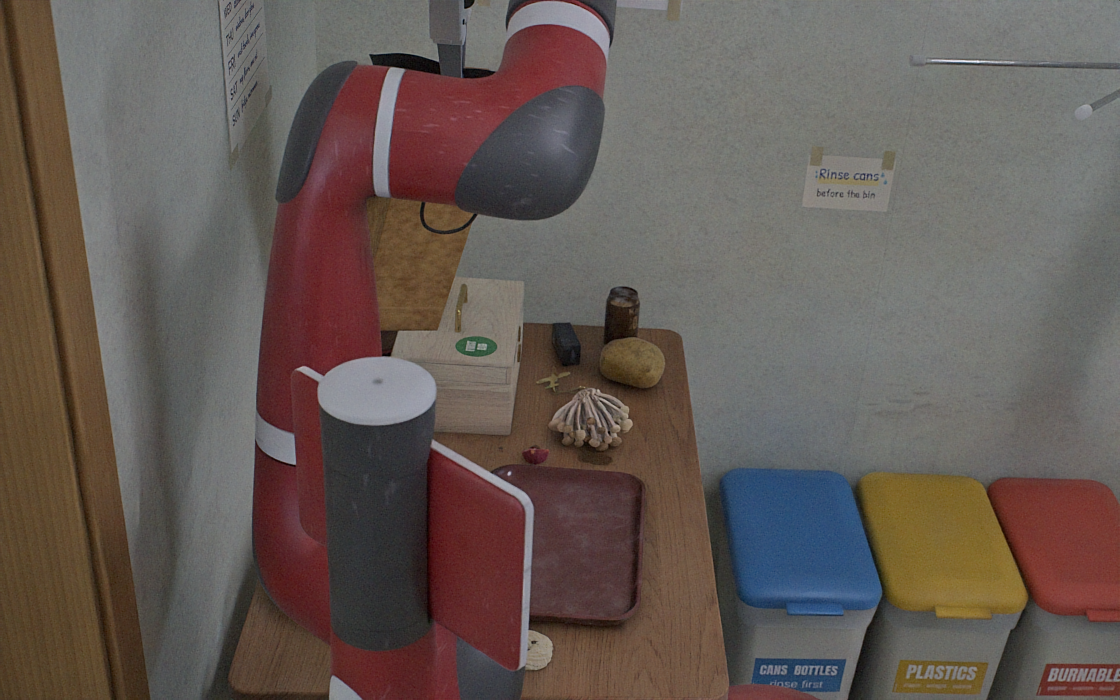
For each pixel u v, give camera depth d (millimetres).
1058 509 2374
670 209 2166
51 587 1075
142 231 1177
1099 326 2343
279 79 1737
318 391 955
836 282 2257
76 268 983
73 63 990
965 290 2285
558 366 2101
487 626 1017
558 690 1501
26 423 998
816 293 2265
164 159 1234
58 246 945
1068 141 2162
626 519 1772
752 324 2285
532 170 1063
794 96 2086
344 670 1057
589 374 2090
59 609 1087
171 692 1341
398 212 1573
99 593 1092
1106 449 2479
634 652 1566
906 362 2348
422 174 1065
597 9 1151
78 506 1039
